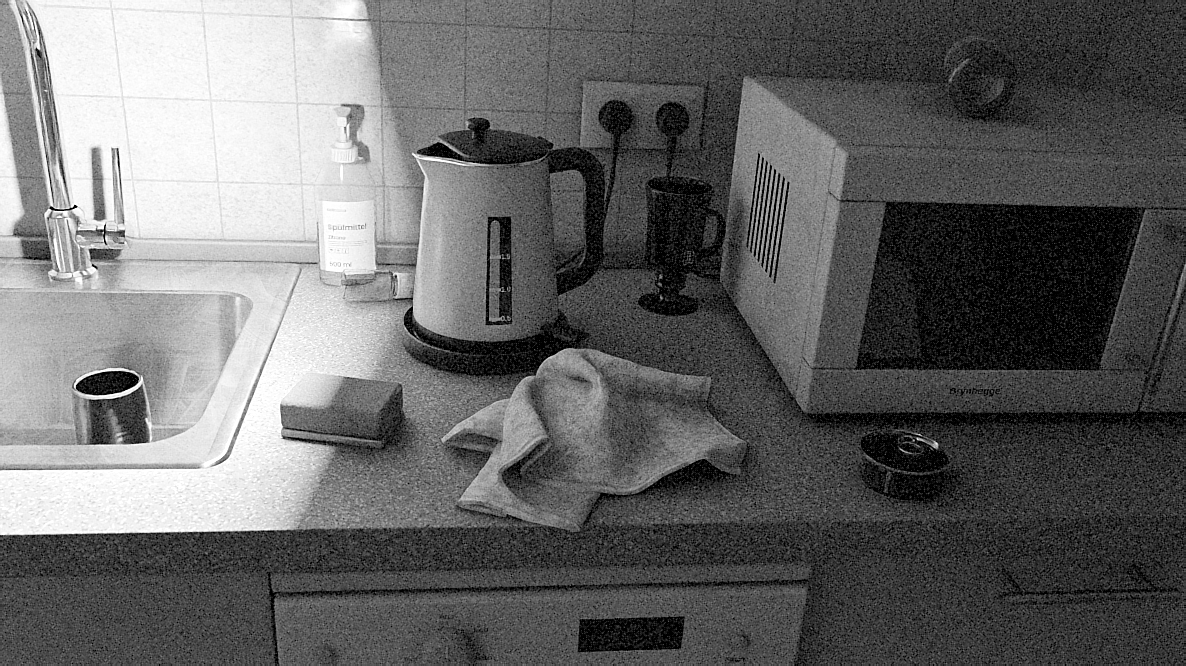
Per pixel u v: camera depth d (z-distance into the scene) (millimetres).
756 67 1285
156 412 1249
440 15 1217
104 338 1210
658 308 1233
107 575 791
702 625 883
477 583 846
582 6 1231
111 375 1196
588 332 1167
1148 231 947
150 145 1241
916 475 870
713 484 889
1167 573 967
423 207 1044
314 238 1311
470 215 1010
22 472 842
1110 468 955
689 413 993
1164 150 958
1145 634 997
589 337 1155
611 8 1236
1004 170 906
